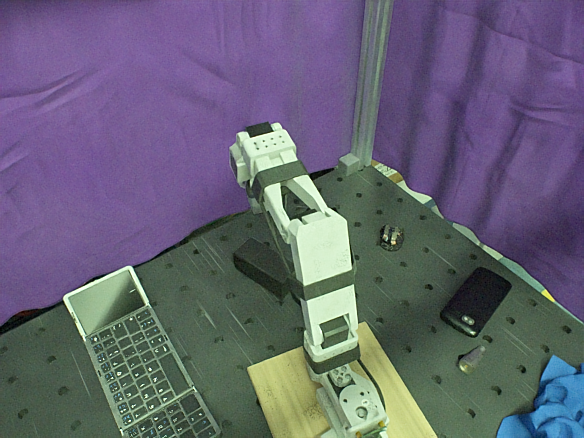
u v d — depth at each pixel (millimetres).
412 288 700
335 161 890
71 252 671
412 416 561
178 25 558
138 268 738
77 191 605
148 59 566
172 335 654
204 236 782
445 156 757
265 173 497
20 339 655
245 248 704
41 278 653
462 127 687
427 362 618
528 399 581
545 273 684
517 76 587
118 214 661
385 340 642
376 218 801
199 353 634
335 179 873
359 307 679
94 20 499
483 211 732
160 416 565
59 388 605
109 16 506
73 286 705
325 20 683
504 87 606
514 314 665
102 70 533
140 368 611
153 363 616
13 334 661
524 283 702
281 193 518
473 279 693
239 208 812
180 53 582
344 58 746
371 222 795
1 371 623
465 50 640
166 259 749
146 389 592
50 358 639
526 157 623
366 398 502
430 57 683
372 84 760
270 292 701
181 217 750
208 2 556
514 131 622
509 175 655
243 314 675
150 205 691
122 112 579
